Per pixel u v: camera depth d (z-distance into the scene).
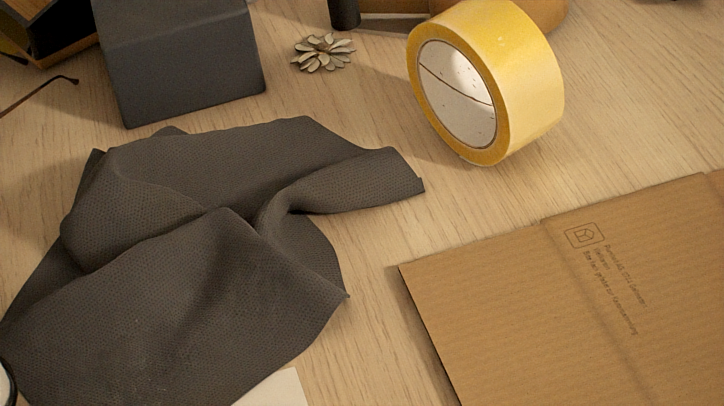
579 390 0.753
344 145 0.966
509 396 0.757
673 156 0.910
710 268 0.812
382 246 0.880
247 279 0.844
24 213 0.960
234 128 0.978
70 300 0.839
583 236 0.850
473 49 0.863
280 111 1.012
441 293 0.829
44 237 0.936
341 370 0.801
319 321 0.821
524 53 0.871
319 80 1.036
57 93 1.075
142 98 1.005
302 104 1.015
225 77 1.015
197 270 0.866
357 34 1.079
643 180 0.895
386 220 0.900
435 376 0.787
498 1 0.891
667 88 0.969
